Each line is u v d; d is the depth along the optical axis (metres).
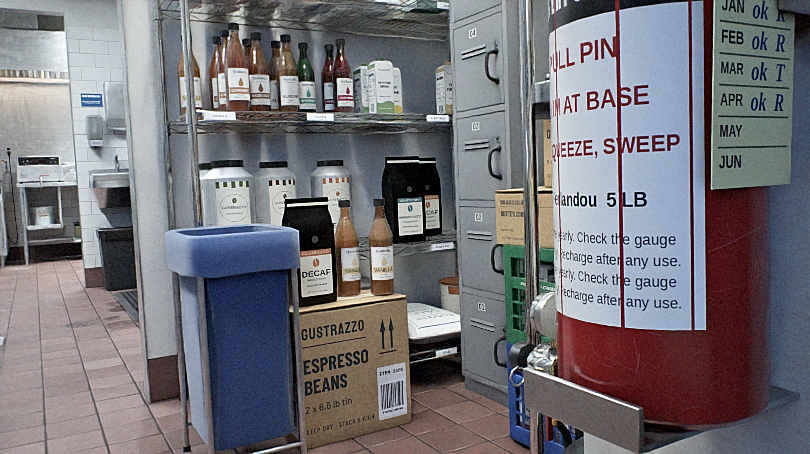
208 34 2.348
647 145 0.302
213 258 1.549
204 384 1.567
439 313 2.449
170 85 2.291
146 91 2.253
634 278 0.309
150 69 2.257
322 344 1.851
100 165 5.096
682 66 0.295
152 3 2.251
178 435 1.989
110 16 5.087
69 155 7.641
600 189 0.317
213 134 2.371
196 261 1.540
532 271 1.093
